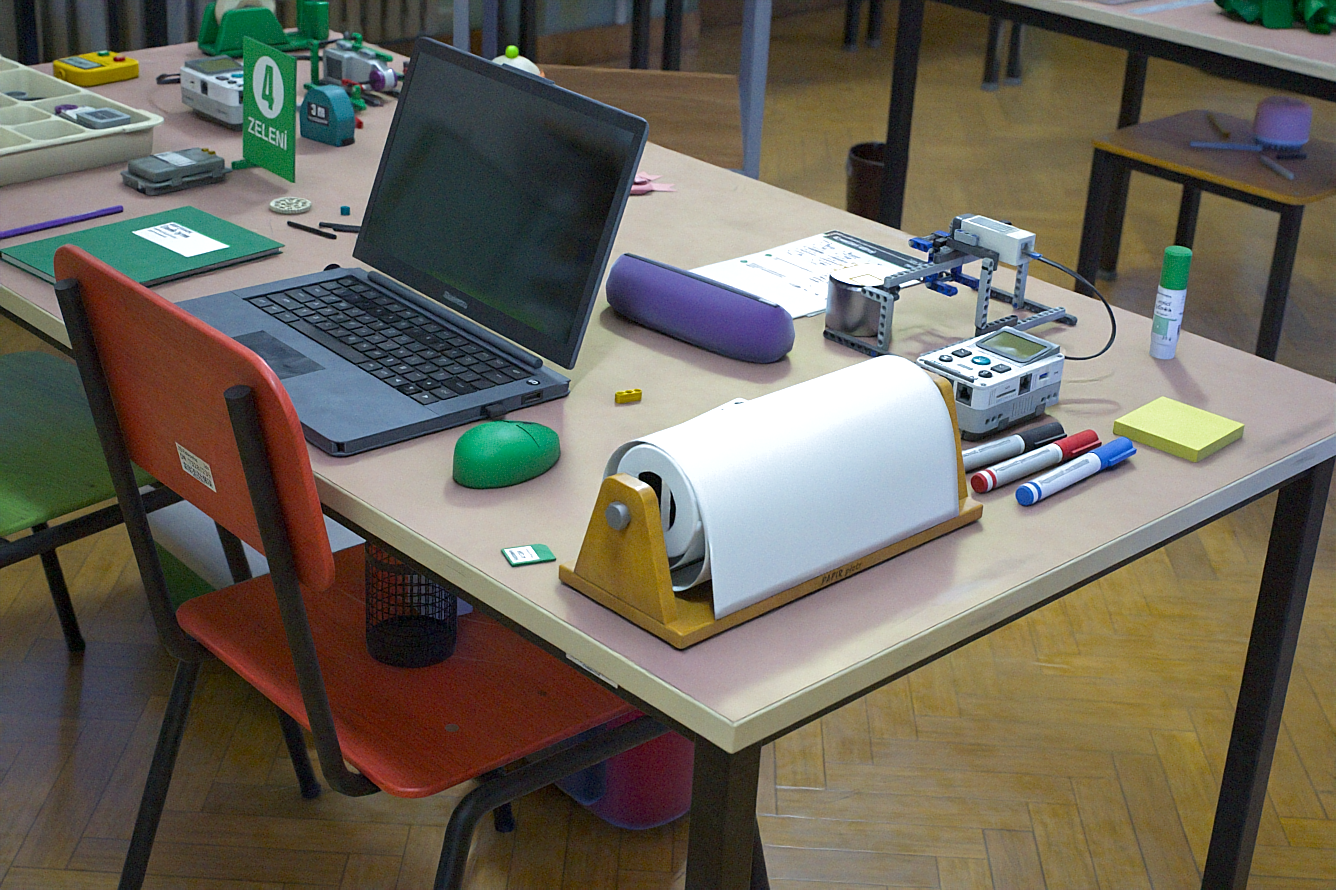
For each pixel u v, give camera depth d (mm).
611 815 2323
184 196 2066
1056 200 4632
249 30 2568
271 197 2077
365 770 1631
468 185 1753
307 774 2342
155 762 1932
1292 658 1830
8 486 2051
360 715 1700
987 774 2479
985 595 1381
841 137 5014
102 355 1639
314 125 2258
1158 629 2831
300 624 1529
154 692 2548
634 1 4515
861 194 3639
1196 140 3437
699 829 1315
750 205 2137
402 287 1801
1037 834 2370
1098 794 2452
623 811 2313
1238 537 3107
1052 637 2795
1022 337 1666
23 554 1966
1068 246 4337
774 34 5978
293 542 1499
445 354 1685
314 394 1593
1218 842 1911
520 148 1709
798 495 1340
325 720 1579
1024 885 2279
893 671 1320
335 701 1718
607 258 1626
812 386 1405
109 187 2079
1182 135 3461
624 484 1287
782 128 5060
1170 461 1598
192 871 2223
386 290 1815
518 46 5005
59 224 1961
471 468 1480
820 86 5456
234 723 2494
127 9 4547
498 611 1431
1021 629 2811
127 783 2367
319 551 1468
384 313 1762
